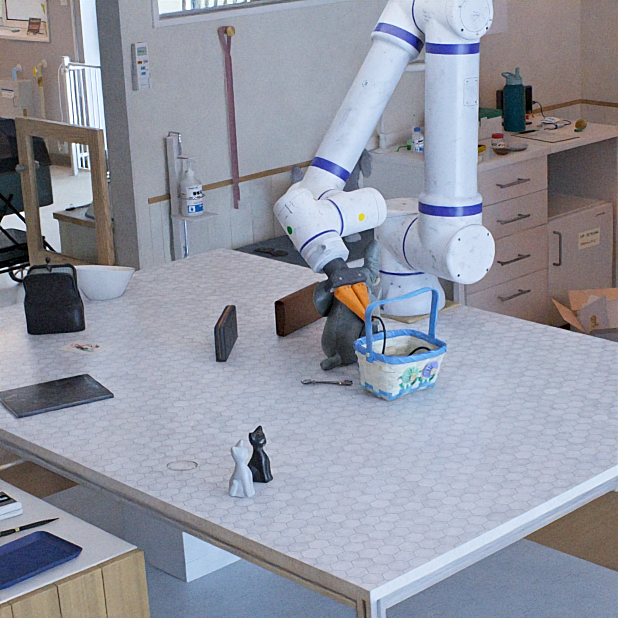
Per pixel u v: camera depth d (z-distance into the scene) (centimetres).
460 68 355.1
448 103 357.6
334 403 329.9
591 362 347.7
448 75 355.6
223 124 541.9
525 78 655.6
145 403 335.0
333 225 344.5
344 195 350.4
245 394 337.8
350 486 286.9
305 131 570.7
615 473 290.7
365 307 338.2
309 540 265.3
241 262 445.1
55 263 561.7
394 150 592.8
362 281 343.0
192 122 531.8
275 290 415.6
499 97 625.9
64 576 273.3
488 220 572.6
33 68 993.1
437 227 366.0
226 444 310.0
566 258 615.2
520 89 614.4
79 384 346.0
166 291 419.4
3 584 269.7
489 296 582.5
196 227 542.9
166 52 517.3
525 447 301.2
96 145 522.4
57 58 985.0
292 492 285.5
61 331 386.1
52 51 987.2
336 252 339.5
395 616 357.2
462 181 363.5
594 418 314.3
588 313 585.1
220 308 401.7
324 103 574.6
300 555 259.8
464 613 356.9
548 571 375.3
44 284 378.8
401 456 299.8
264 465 288.9
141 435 316.7
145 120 517.2
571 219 612.2
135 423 323.5
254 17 541.4
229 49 531.8
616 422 311.5
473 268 368.8
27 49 1008.4
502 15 613.3
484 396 329.8
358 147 362.3
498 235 578.7
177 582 379.0
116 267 424.9
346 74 579.5
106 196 528.6
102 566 276.8
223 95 539.1
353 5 574.4
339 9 569.8
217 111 538.7
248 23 540.1
